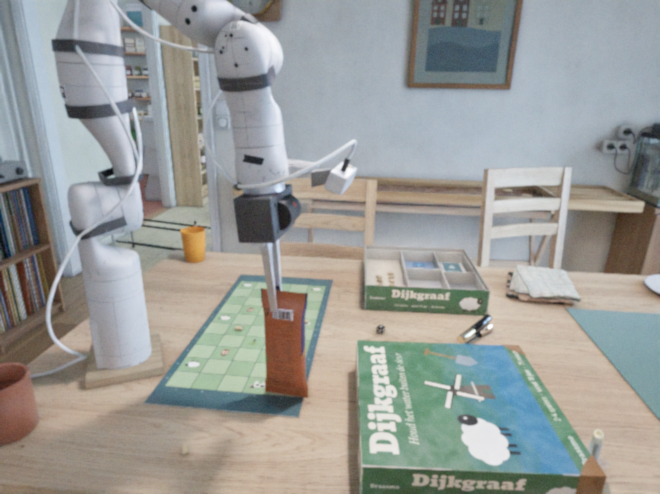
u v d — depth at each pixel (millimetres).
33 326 2429
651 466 642
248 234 626
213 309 1070
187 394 769
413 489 562
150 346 859
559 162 2521
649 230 2265
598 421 728
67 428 692
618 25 2274
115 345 793
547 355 908
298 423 711
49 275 2550
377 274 1227
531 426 622
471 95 2455
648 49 2295
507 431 612
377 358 773
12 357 2176
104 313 771
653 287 1208
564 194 1963
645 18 2252
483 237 1915
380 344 816
